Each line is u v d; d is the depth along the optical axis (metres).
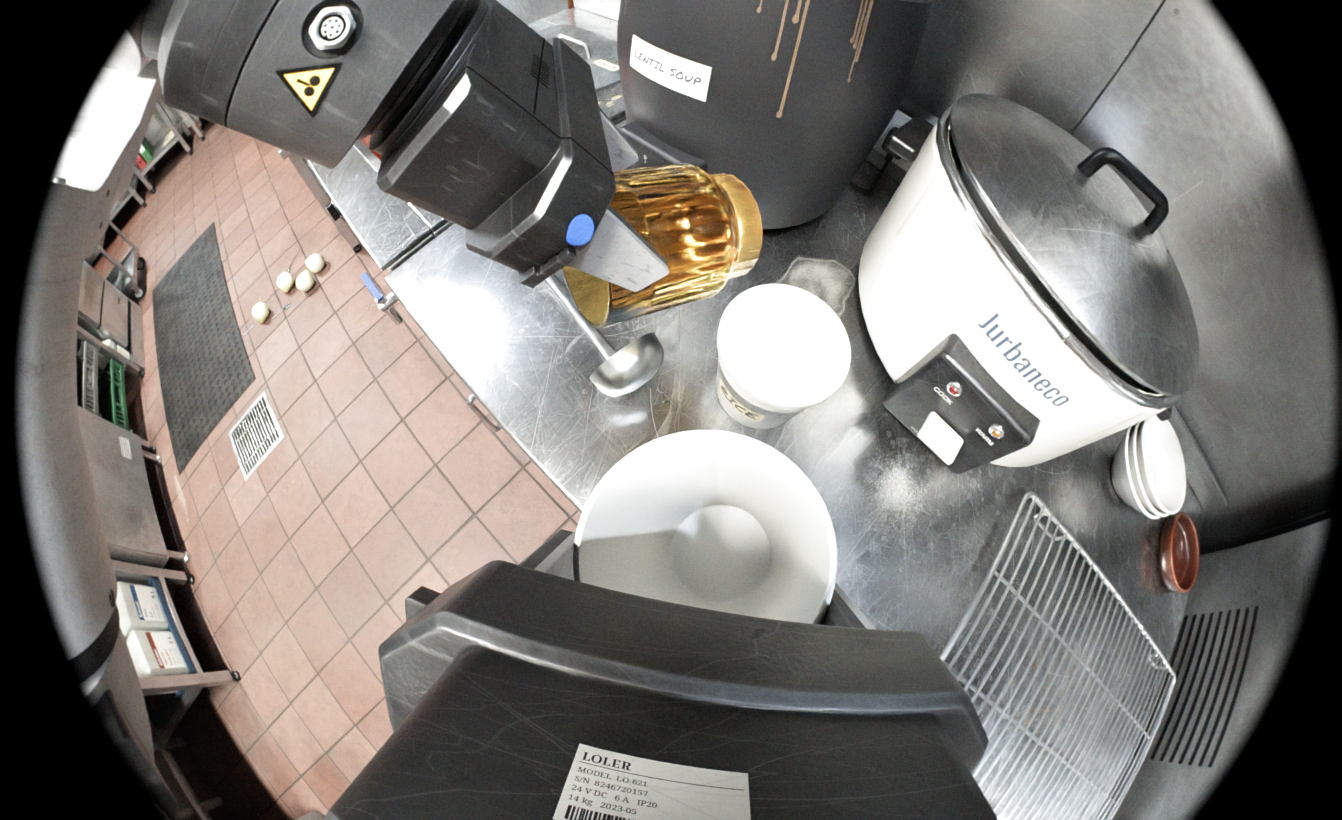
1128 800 0.262
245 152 1.809
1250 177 0.185
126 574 0.623
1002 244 0.281
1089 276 0.233
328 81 0.070
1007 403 0.316
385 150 0.112
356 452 1.236
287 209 1.606
